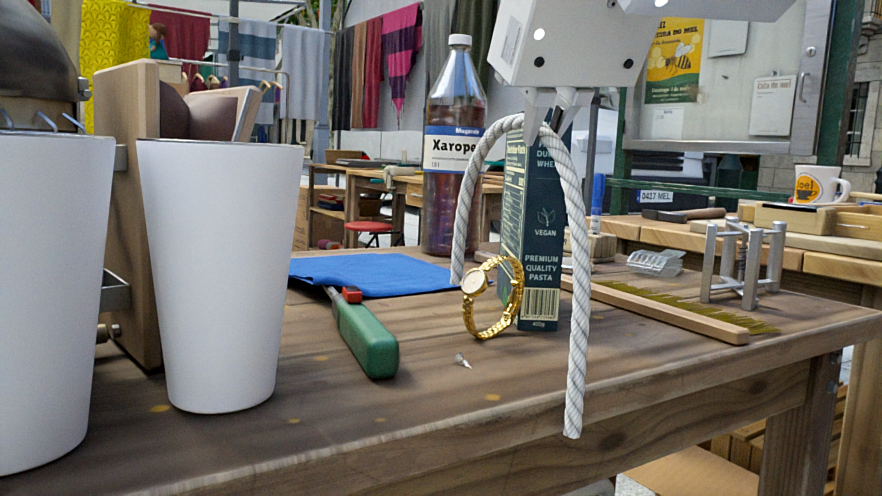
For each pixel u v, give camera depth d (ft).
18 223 0.768
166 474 0.860
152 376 1.217
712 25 7.493
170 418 1.035
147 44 5.913
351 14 17.000
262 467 0.900
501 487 1.327
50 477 0.839
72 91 1.146
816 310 2.074
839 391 4.139
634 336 1.662
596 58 1.127
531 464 1.369
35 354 0.817
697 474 3.318
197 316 1.004
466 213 1.591
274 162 1.005
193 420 1.032
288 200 1.059
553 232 1.640
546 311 1.667
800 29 6.450
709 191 6.988
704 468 3.352
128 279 1.257
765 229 2.901
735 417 1.835
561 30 1.058
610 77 1.170
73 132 1.169
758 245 1.986
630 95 8.384
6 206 0.756
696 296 2.216
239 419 1.046
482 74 11.210
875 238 2.639
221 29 15.509
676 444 1.679
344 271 2.270
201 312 1.003
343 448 0.972
